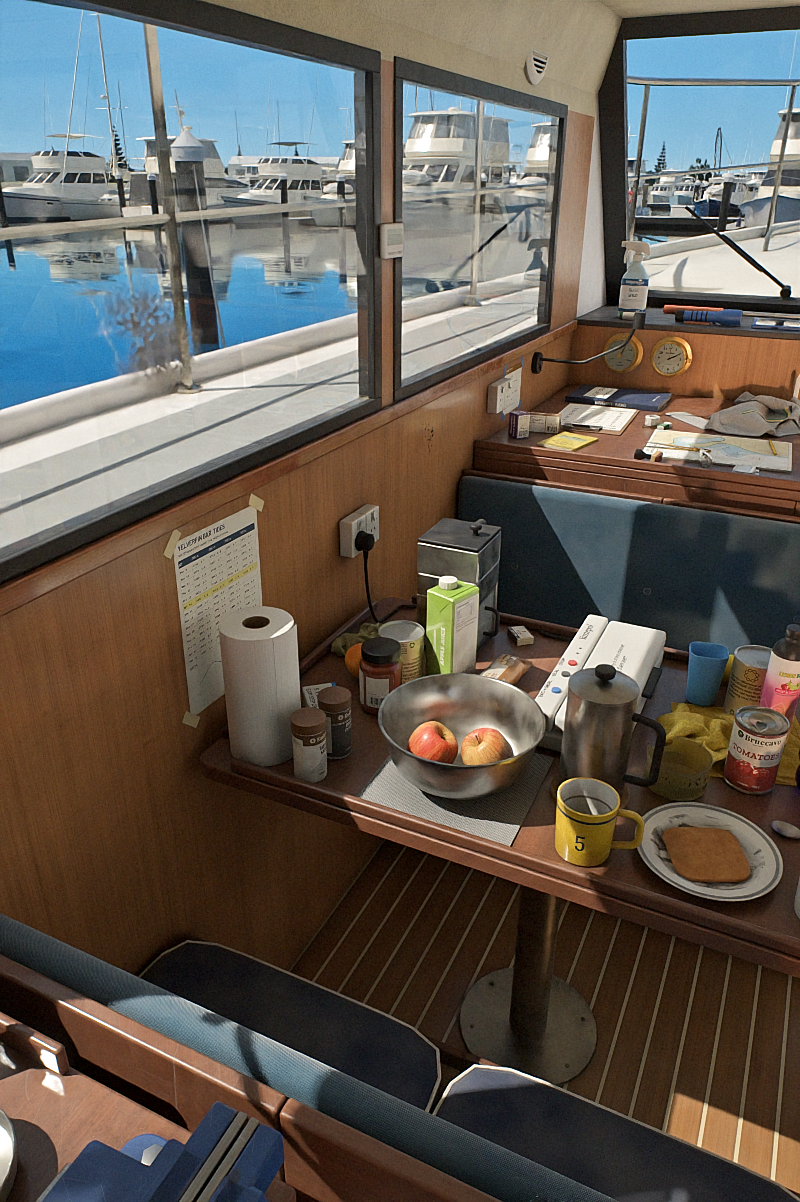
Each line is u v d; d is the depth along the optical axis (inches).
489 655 64.91
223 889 60.94
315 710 50.49
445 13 63.66
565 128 95.40
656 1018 69.52
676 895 43.01
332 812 49.12
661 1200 41.00
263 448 54.31
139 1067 29.57
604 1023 69.08
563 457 85.40
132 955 52.57
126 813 49.29
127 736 48.01
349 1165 26.10
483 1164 25.61
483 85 73.44
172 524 47.05
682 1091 63.92
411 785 50.60
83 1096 27.21
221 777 52.21
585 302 118.38
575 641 60.81
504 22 72.57
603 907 43.16
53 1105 26.94
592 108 103.54
